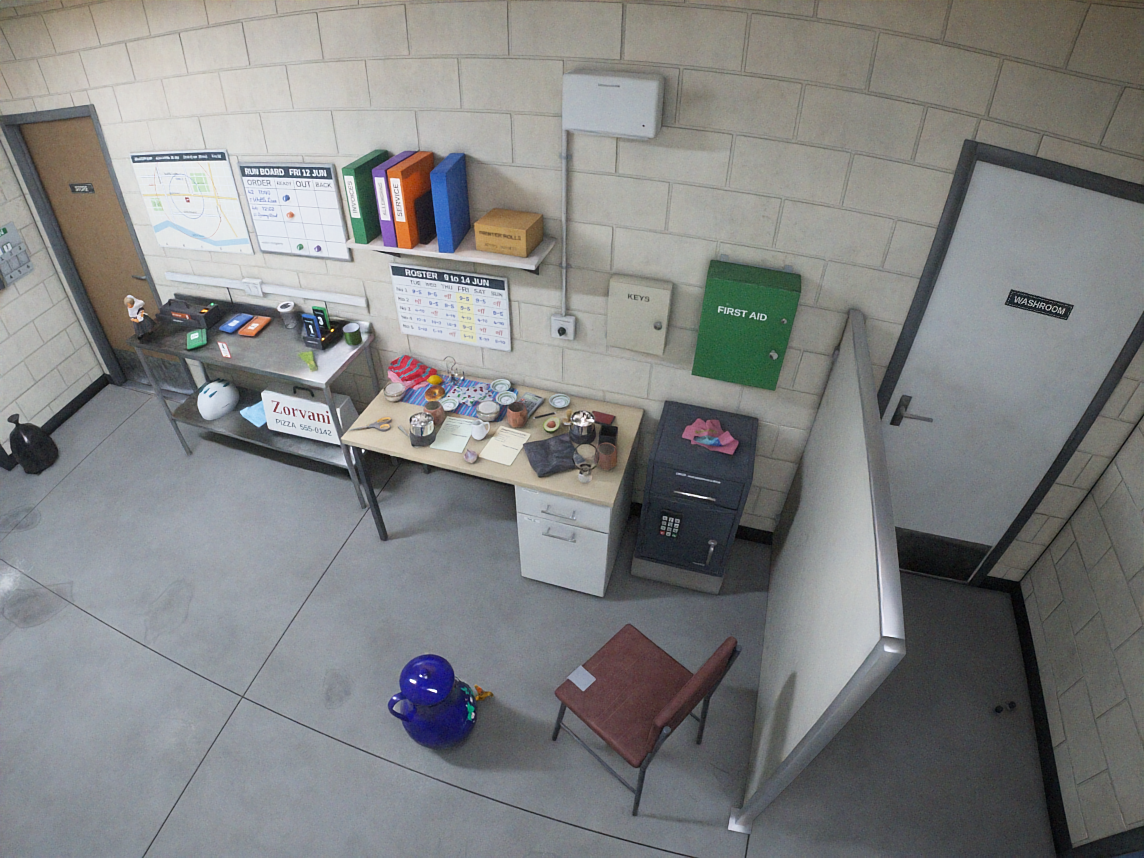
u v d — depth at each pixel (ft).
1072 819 5.943
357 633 8.821
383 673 8.339
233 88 7.535
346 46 6.773
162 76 7.675
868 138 5.817
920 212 6.108
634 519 10.608
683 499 8.202
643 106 5.962
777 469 9.073
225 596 9.201
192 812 6.566
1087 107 4.776
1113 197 5.187
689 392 8.670
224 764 7.123
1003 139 5.300
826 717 4.523
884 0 4.897
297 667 8.334
